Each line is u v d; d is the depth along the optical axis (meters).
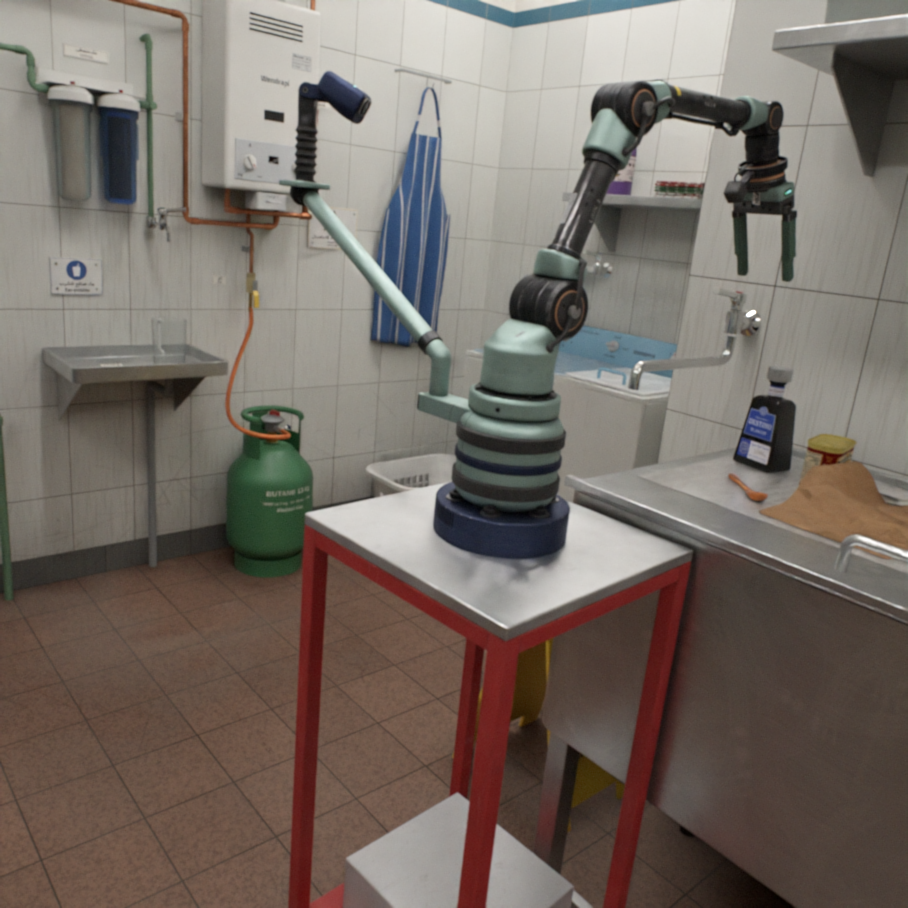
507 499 0.957
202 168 2.542
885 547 0.928
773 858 1.014
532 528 0.954
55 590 2.560
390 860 1.205
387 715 2.082
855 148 1.432
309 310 2.956
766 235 1.577
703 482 1.282
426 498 1.140
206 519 2.913
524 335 0.943
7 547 2.423
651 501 1.167
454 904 1.138
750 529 1.090
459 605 0.843
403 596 0.914
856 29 1.152
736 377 1.660
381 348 3.218
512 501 0.957
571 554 0.991
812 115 1.483
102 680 2.115
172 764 1.828
